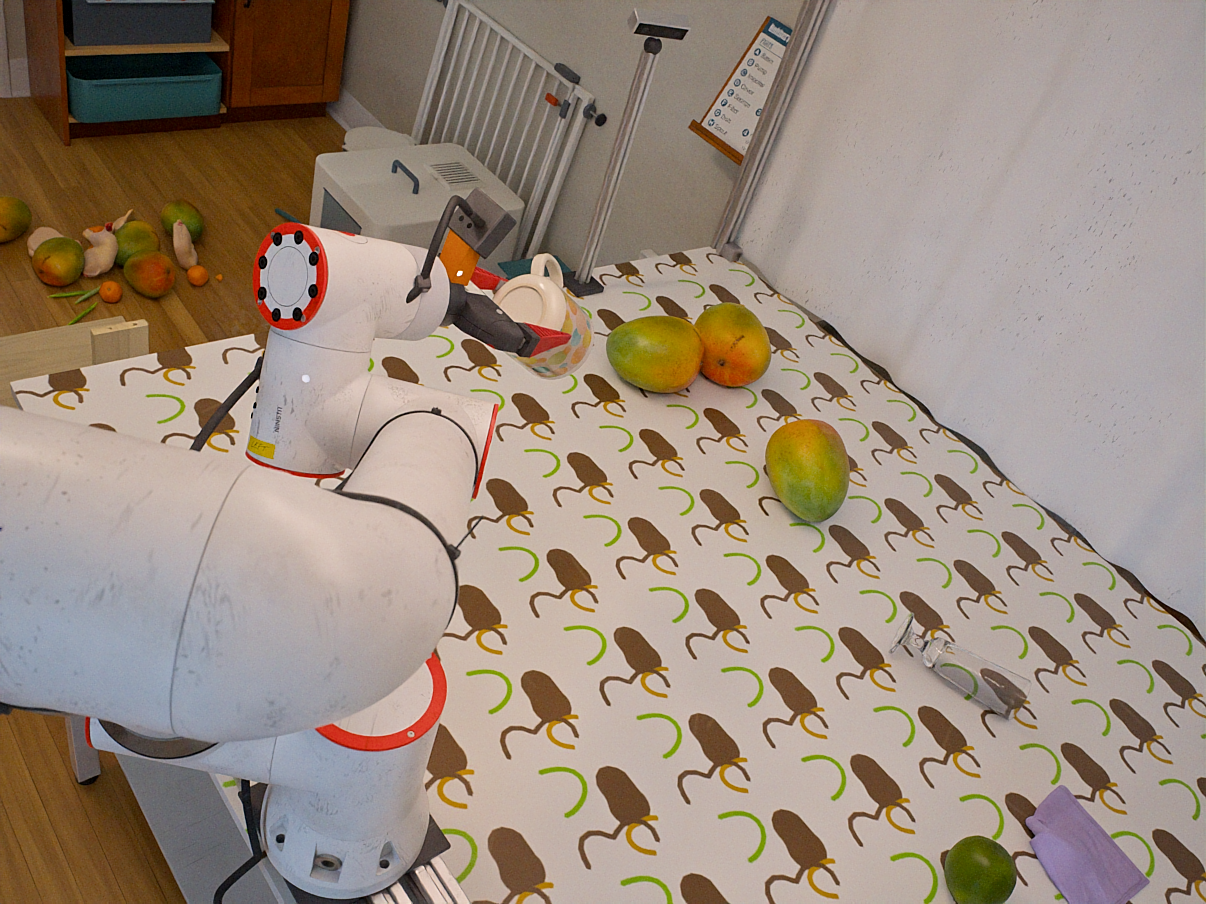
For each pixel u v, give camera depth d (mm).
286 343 763
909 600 1404
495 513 1318
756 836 1065
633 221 2899
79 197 3172
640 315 1768
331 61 3754
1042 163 1526
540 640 1183
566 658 1174
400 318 810
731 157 2369
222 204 3353
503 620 1191
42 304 2758
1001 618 1427
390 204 2805
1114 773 1264
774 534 1432
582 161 2998
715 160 2611
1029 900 1093
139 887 1726
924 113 1663
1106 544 1591
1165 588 1545
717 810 1076
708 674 1212
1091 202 1483
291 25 3572
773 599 1335
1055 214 1526
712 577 1336
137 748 713
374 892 881
